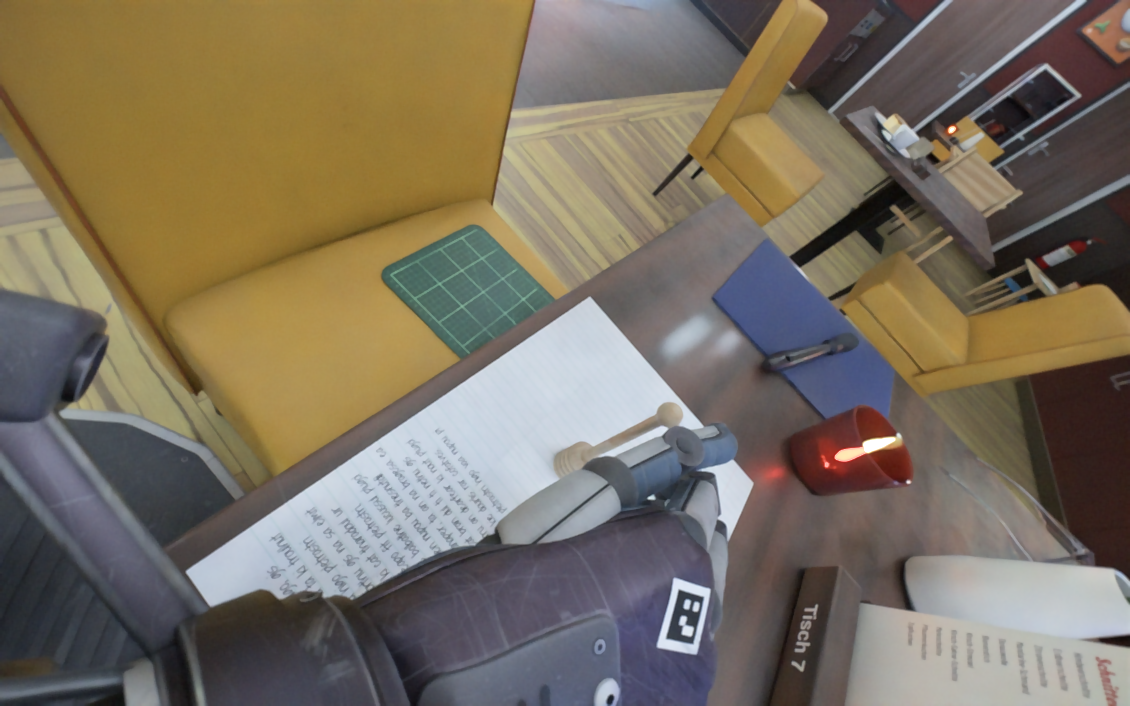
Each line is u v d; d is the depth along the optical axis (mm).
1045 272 4688
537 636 78
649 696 89
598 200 1808
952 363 1608
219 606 68
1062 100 3941
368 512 207
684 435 134
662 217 1996
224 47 362
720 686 247
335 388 493
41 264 795
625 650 87
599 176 1910
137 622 61
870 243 3341
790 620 293
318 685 56
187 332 454
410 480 223
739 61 4357
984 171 2294
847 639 270
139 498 526
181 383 541
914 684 241
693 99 3065
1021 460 2608
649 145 2323
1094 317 1482
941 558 357
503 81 628
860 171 4480
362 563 195
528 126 1837
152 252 409
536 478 256
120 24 303
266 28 379
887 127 1611
